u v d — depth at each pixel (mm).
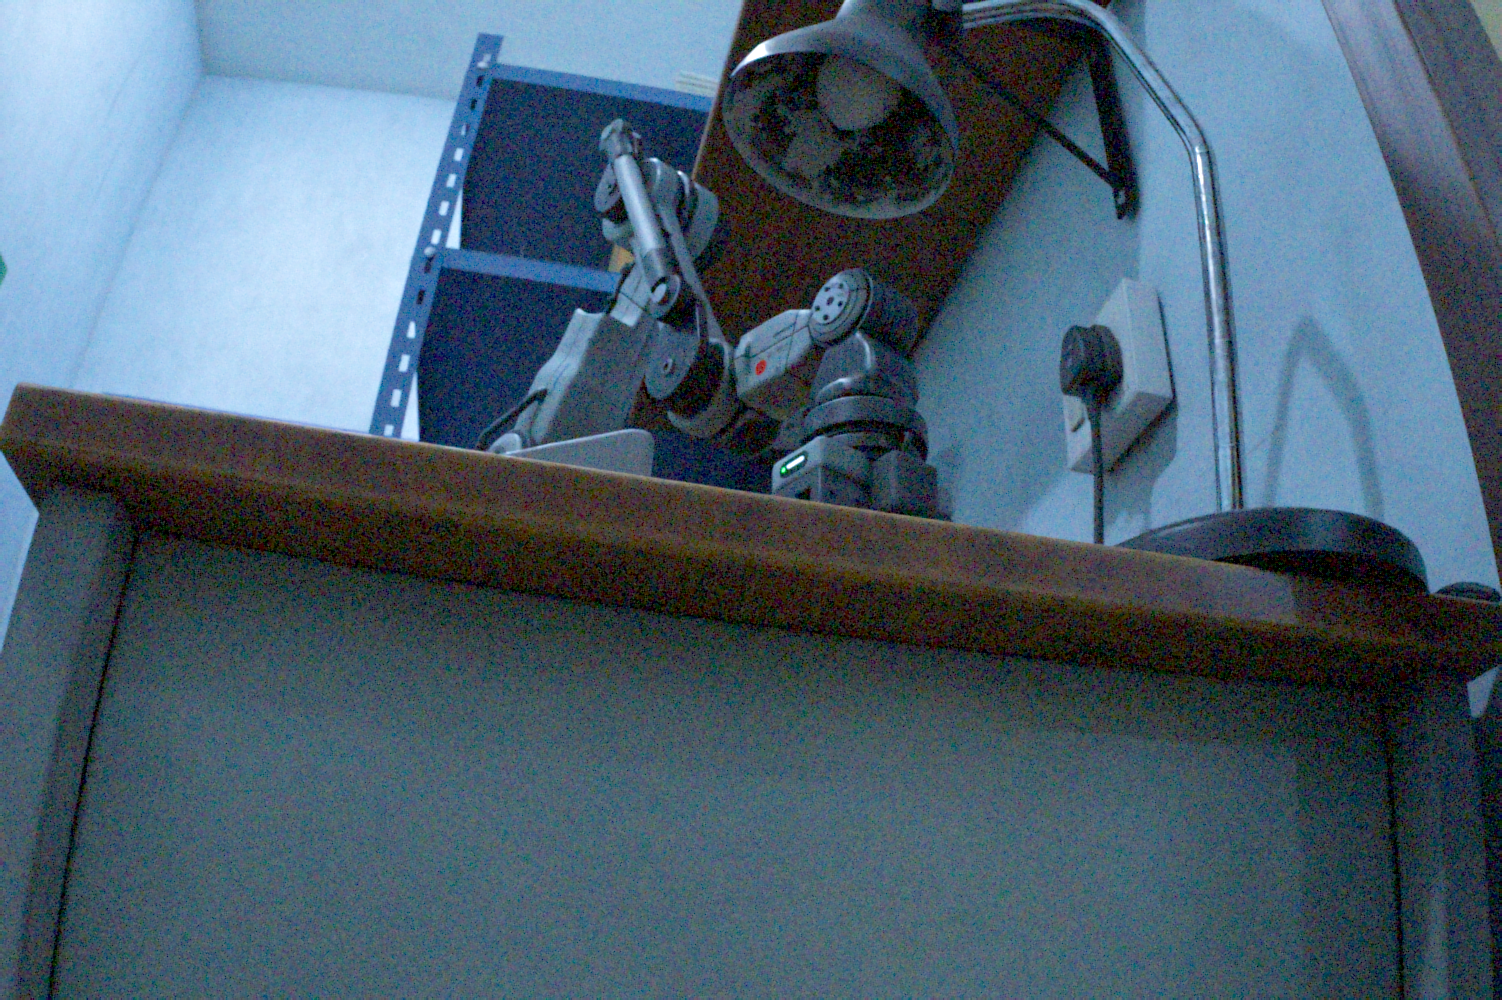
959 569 337
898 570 333
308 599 334
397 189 3410
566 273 1571
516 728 331
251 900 291
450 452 321
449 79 3527
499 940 302
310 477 308
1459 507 442
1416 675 378
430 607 341
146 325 3034
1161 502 716
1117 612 343
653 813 328
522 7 3269
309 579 337
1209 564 357
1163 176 762
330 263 3247
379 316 3202
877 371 548
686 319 640
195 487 306
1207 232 504
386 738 321
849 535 335
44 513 300
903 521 340
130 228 3137
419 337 1478
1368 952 349
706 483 2074
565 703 337
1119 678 377
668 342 645
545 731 332
